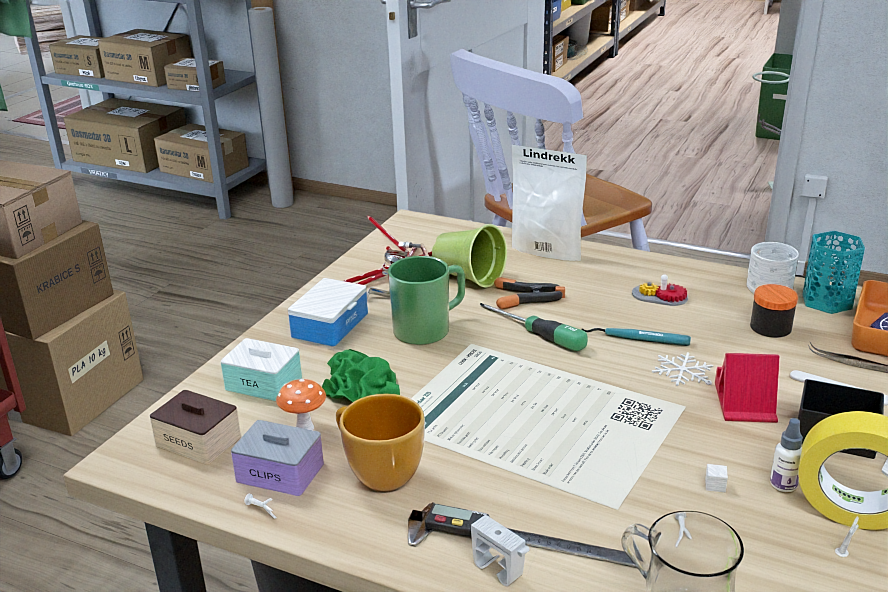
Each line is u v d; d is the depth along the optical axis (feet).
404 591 2.967
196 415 3.570
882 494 3.176
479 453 3.551
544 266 4.883
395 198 13.015
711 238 11.961
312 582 6.088
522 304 4.540
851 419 3.076
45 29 20.765
